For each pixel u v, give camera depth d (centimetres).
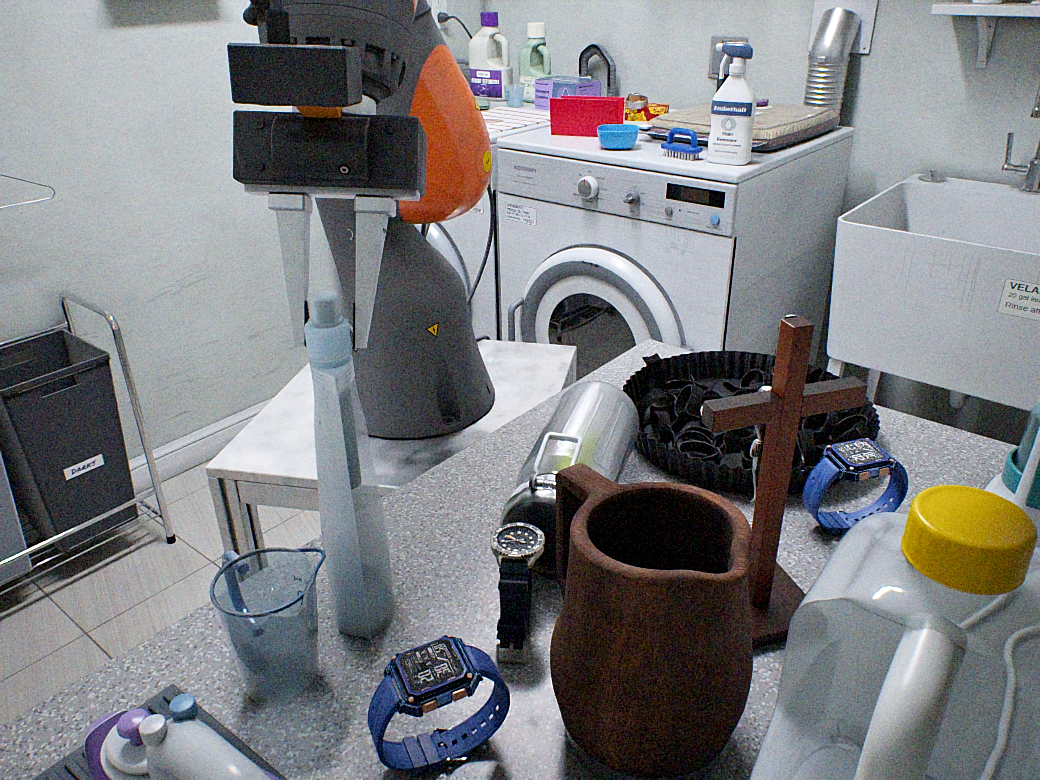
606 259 200.1
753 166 180.1
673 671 46.9
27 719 59.0
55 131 200.7
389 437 113.3
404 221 106.5
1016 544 32.1
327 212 106.9
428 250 114.0
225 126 234.2
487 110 252.1
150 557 218.4
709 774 54.2
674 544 55.4
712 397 97.3
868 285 185.9
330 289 280.2
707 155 184.0
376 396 112.7
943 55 211.1
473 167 100.9
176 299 237.8
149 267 228.9
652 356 98.5
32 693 178.0
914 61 215.8
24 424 187.3
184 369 246.3
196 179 232.0
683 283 192.8
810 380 97.0
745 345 203.7
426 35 94.8
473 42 265.5
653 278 198.7
